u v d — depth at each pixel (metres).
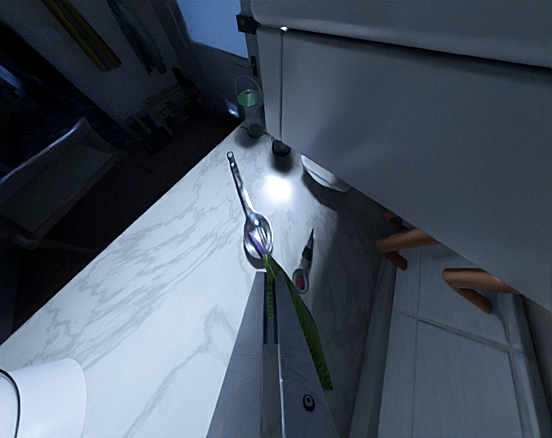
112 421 0.264
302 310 0.106
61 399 0.253
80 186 0.995
